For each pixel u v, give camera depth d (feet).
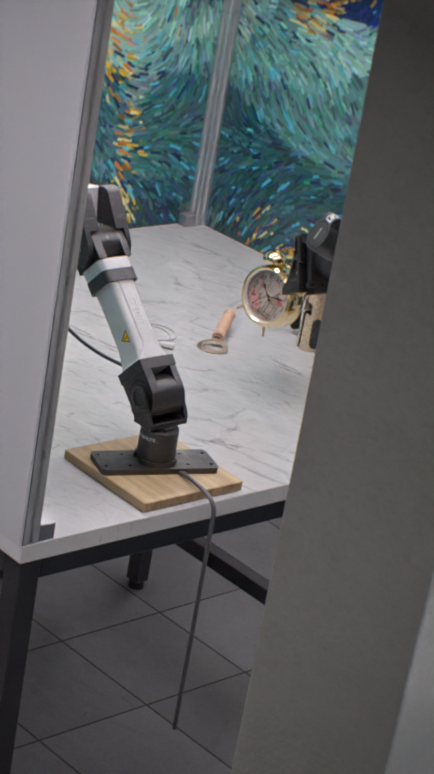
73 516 9.623
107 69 13.225
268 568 16.075
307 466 3.136
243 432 10.881
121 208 10.251
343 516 3.092
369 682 3.108
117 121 13.475
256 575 14.350
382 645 3.072
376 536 3.043
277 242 13.729
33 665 14.141
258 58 13.581
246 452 10.635
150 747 13.365
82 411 10.831
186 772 13.144
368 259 2.959
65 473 10.064
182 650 14.643
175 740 13.490
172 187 14.065
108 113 13.393
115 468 9.991
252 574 14.356
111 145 13.531
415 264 2.888
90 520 9.609
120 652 14.487
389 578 3.036
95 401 10.987
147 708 13.822
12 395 9.091
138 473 10.031
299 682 3.234
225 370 11.704
